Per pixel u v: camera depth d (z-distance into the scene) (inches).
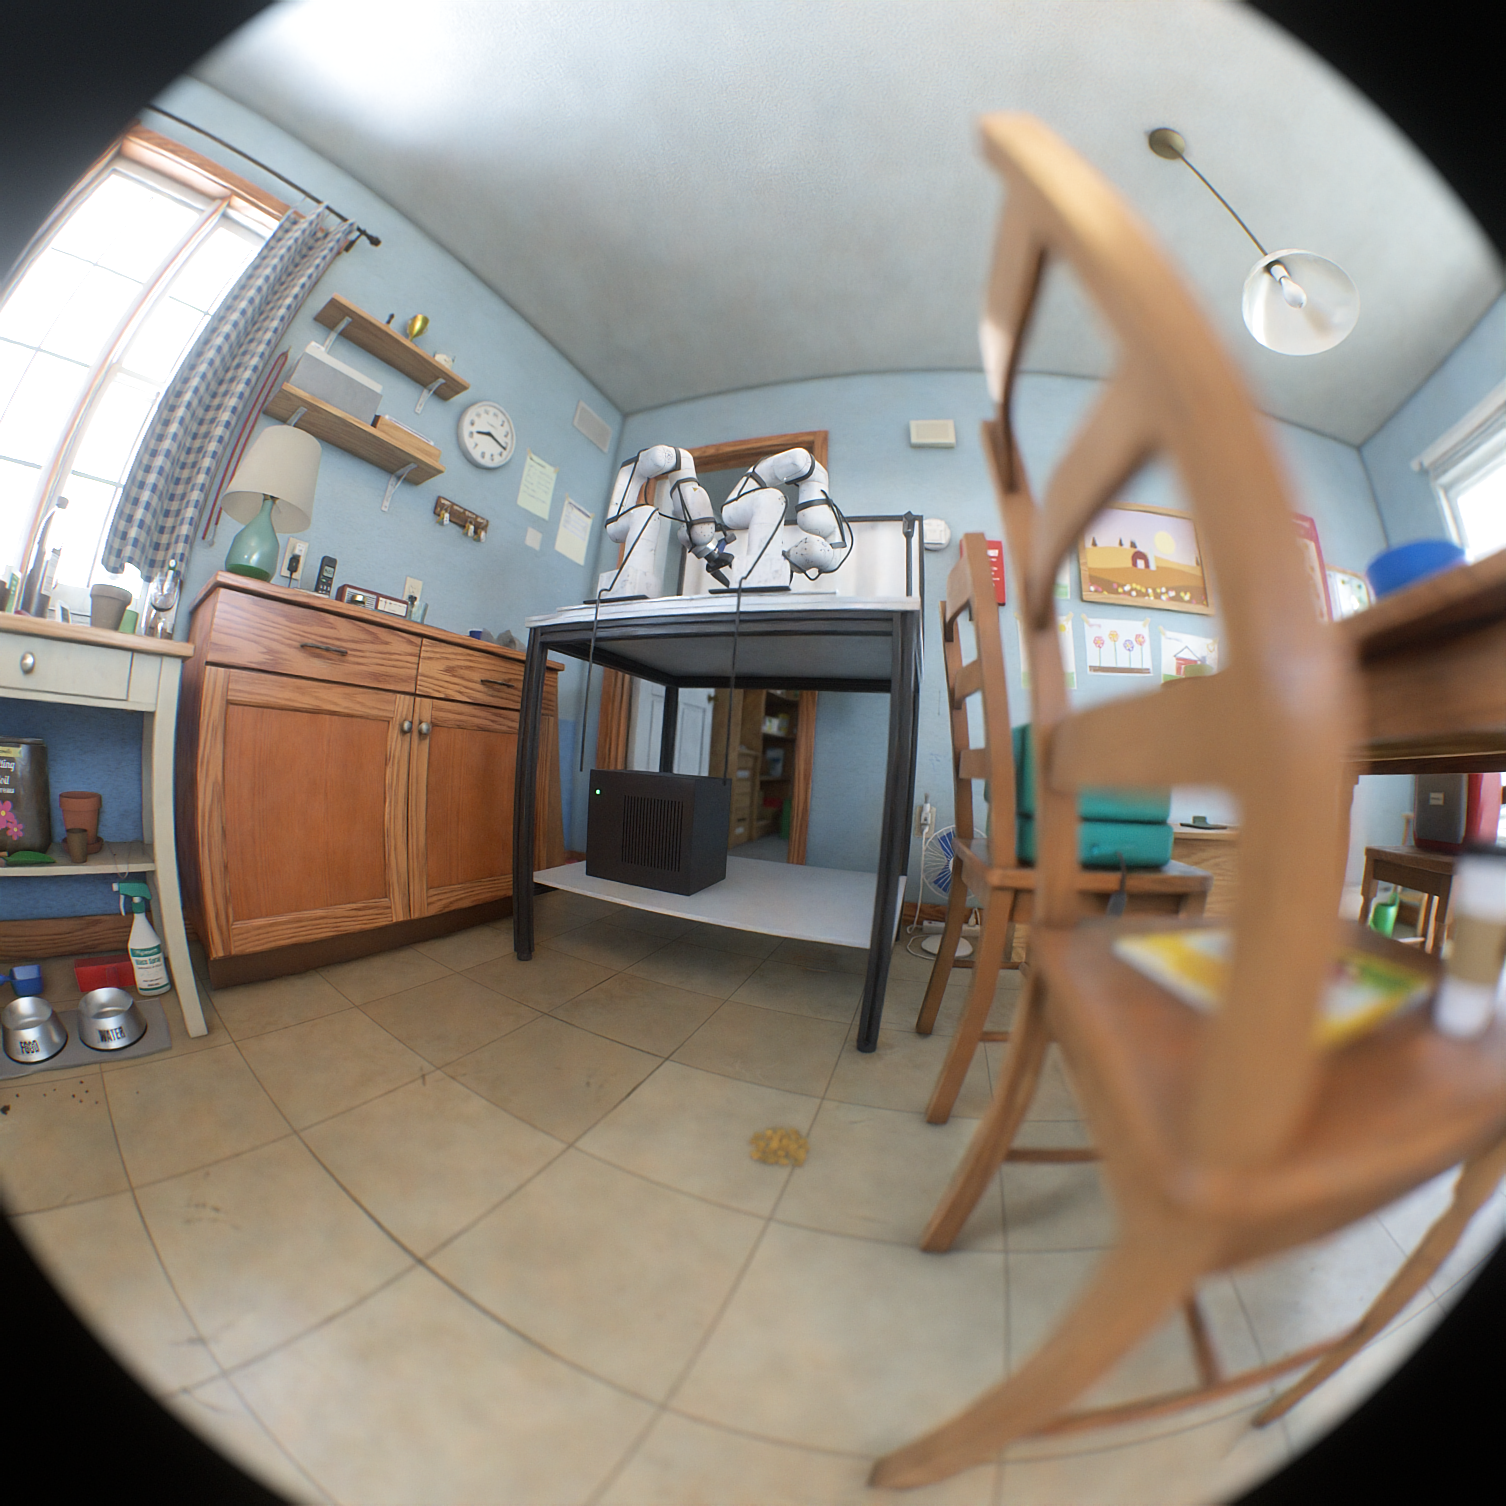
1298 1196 2.11
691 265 53.12
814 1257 15.57
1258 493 3.47
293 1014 24.98
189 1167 7.36
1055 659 15.84
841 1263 15.11
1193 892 22.38
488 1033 32.18
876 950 36.22
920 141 27.75
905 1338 10.26
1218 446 3.63
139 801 22.68
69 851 11.76
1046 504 10.39
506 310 56.88
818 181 36.71
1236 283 28.66
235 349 21.61
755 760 145.95
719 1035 37.91
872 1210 18.71
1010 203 6.20
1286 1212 2.12
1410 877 18.98
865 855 74.21
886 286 54.88
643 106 24.15
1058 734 13.72
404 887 41.41
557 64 15.32
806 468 46.28
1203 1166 3.30
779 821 172.83
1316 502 47.64
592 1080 29.16
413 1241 11.68
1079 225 4.00
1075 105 15.13
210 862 22.33
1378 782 43.21
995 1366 7.77
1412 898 31.24
